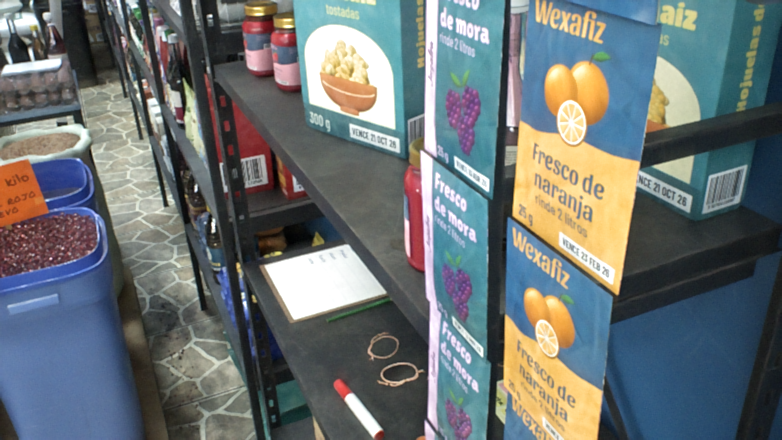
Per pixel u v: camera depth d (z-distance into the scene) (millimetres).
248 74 1210
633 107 239
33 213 1869
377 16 803
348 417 1091
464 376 418
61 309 1708
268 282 1431
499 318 524
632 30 232
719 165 674
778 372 720
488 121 328
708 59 634
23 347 1723
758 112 608
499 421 1070
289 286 1412
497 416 1079
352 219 733
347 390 1116
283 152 917
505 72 436
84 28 5471
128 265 2977
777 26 630
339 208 756
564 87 269
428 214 409
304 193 1768
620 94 242
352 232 715
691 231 681
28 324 1701
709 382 878
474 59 326
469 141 344
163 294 2997
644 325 969
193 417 2344
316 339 1265
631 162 245
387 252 672
